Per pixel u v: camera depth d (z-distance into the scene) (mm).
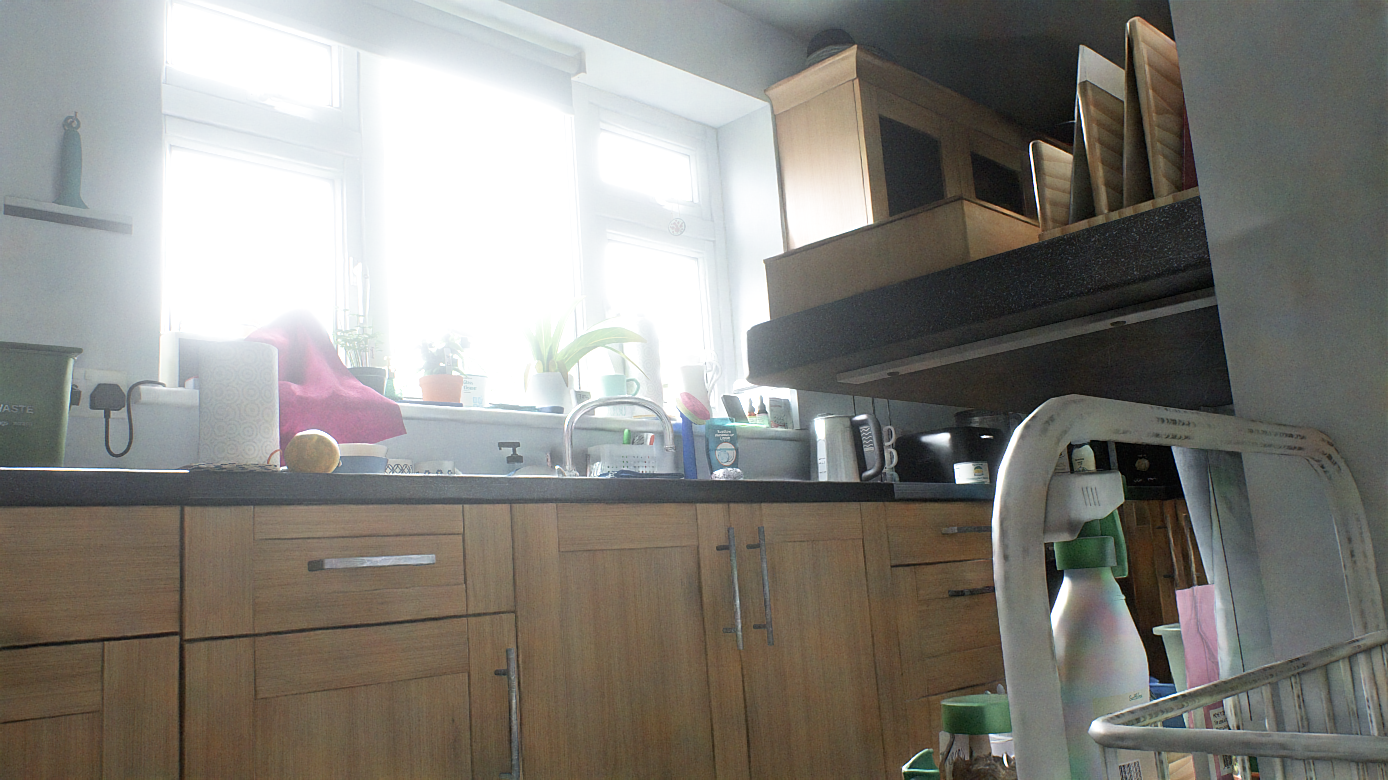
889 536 2434
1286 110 497
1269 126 501
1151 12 3581
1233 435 353
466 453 2406
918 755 811
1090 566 679
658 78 3176
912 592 2459
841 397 3400
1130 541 3283
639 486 1911
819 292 744
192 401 1977
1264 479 493
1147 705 267
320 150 2558
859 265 722
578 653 1787
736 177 3483
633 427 2720
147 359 1969
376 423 2220
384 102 2694
